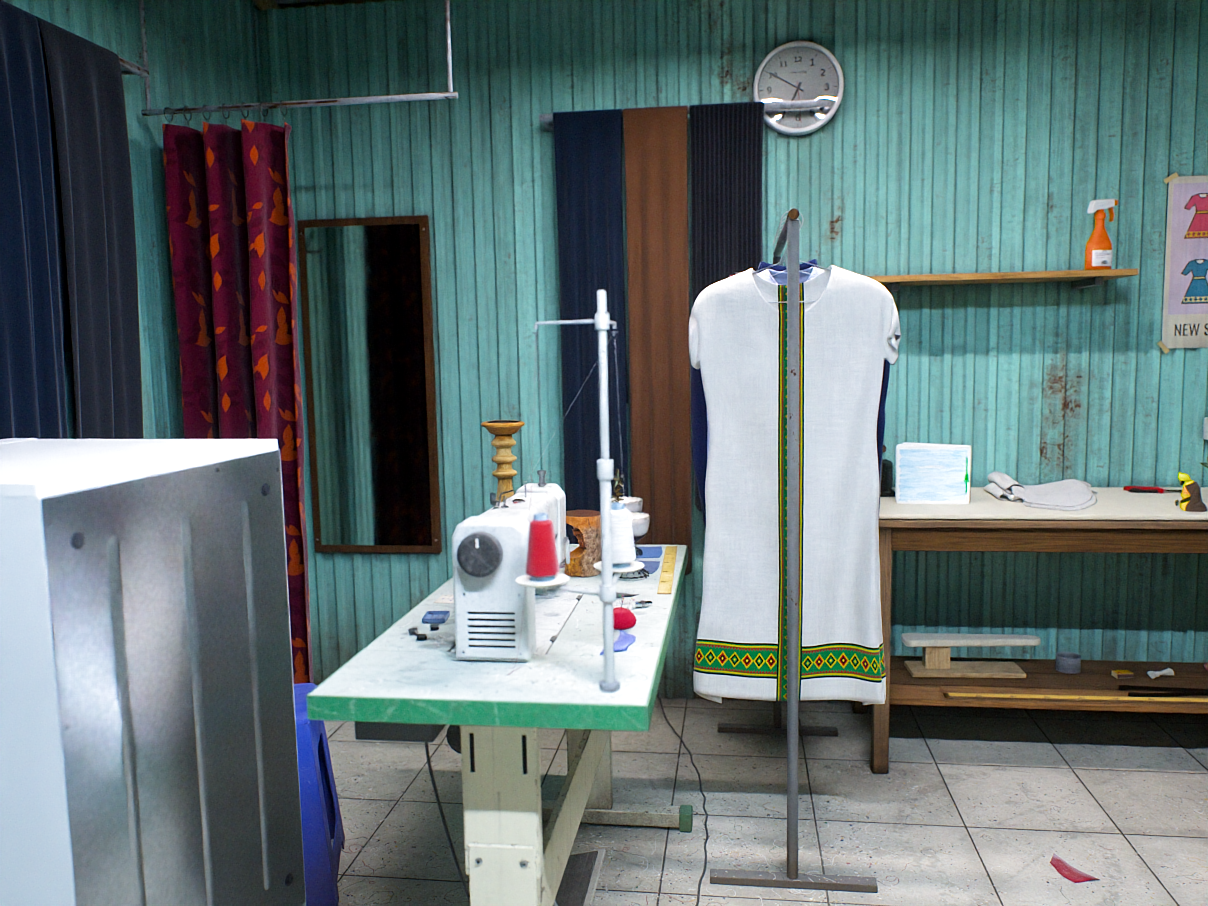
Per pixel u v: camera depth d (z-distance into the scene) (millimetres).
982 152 3242
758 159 3210
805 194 3333
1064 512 2803
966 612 3409
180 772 1571
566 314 3351
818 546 2284
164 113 2787
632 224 3280
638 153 3267
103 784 1400
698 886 2335
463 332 3540
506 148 3453
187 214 2810
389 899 2316
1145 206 3193
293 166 3566
